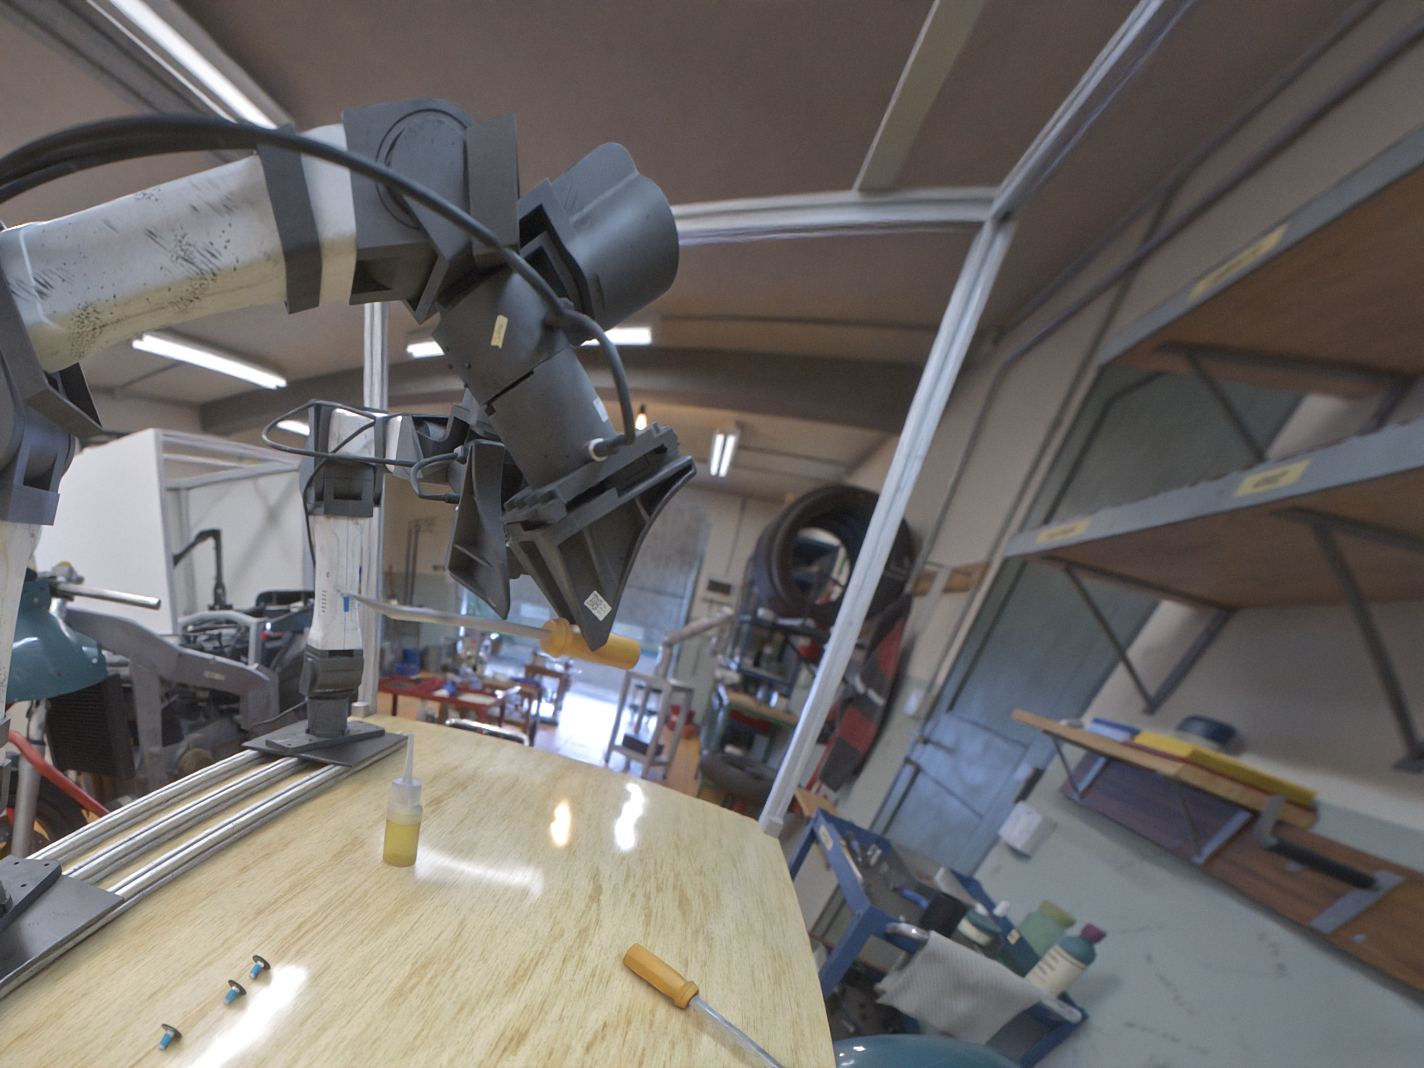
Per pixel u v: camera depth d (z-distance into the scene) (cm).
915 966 54.0
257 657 139.2
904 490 30.3
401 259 13.0
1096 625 41.8
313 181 10.3
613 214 9.8
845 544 148.4
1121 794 37.4
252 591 255.7
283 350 182.8
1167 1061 28.6
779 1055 35.2
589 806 68.7
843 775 149.3
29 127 48.5
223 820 64.5
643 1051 36.3
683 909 49.9
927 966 52.8
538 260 12.3
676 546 357.3
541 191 9.7
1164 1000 30.1
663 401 152.5
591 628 25.7
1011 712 65.1
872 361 88.6
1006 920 60.4
